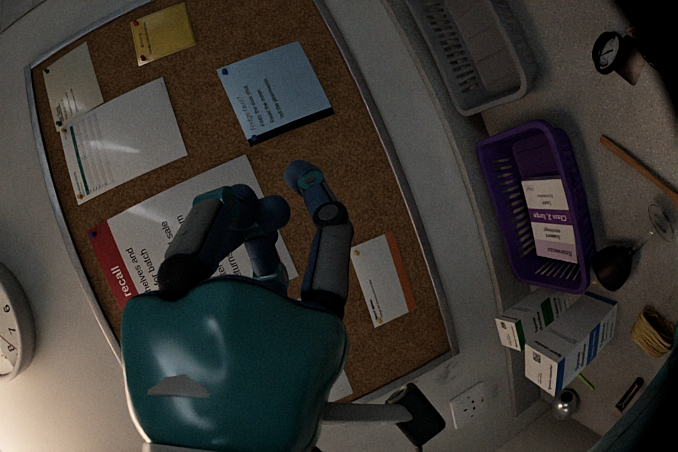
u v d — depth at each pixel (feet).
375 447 1.866
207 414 0.234
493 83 1.486
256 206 0.498
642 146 0.753
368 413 0.375
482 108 1.409
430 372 1.867
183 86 1.521
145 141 1.511
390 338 1.770
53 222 1.506
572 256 1.302
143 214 1.541
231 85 1.546
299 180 0.515
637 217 0.890
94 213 1.507
